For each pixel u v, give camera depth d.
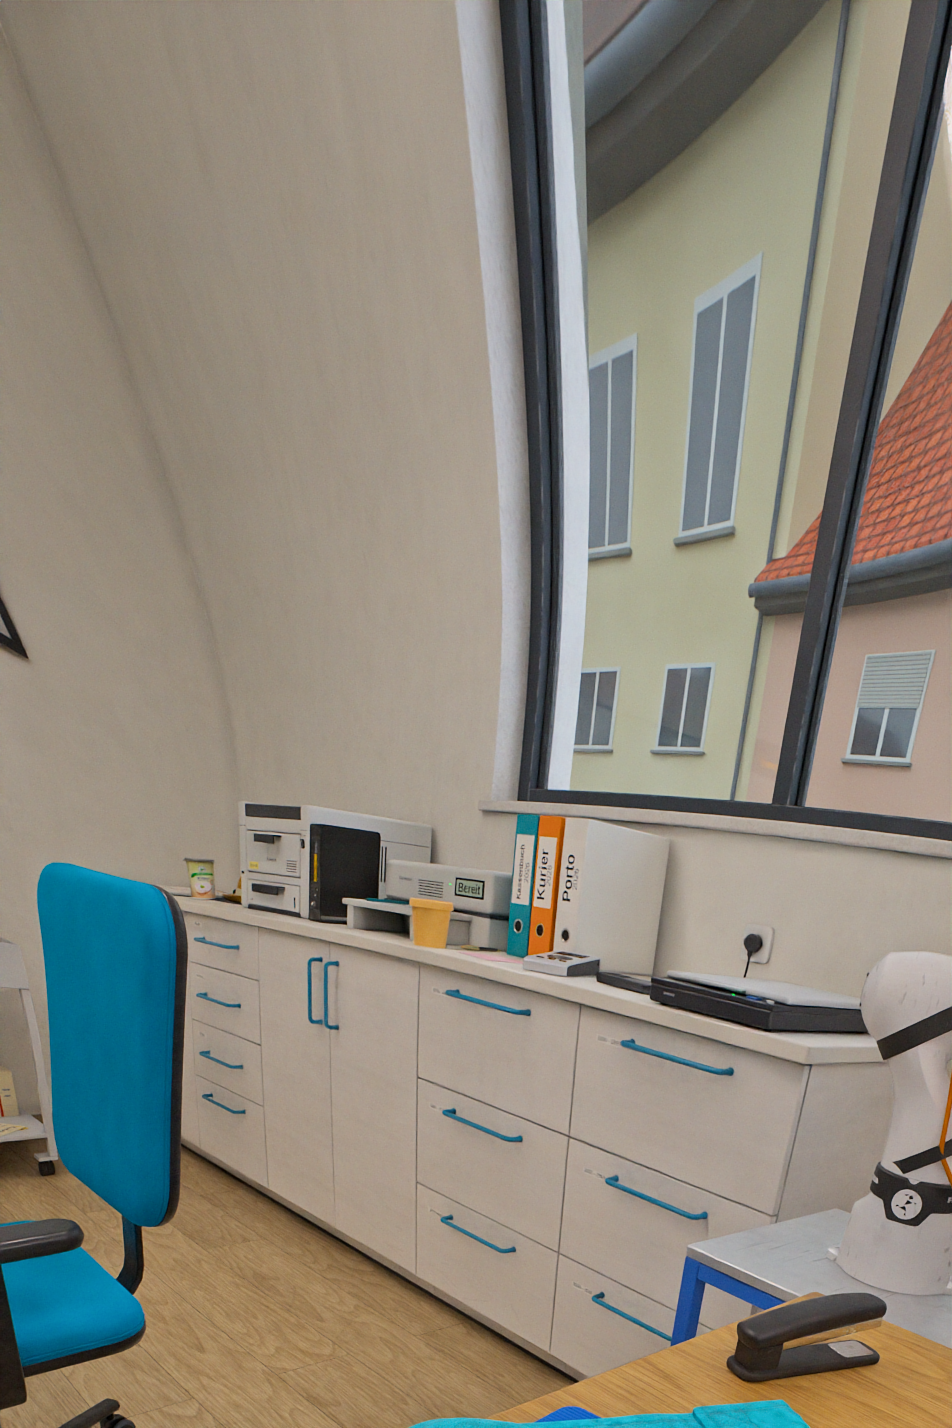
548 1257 1.985
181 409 2.783
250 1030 2.576
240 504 2.741
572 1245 1.920
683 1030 1.542
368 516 2.415
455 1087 2.026
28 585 2.788
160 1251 2.439
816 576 1.774
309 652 2.737
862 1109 1.636
